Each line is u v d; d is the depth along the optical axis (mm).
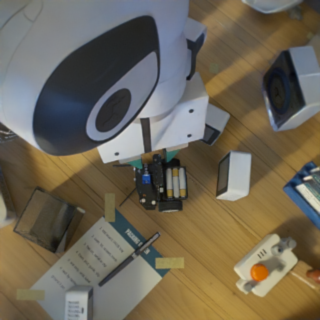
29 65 181
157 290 578
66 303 501
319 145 650
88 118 199
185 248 596
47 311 561
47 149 211
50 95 183
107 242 591
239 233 606
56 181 610
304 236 611
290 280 592
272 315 578
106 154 420
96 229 595
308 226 615
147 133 377
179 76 303
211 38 689
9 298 562
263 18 707
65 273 576
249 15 706
